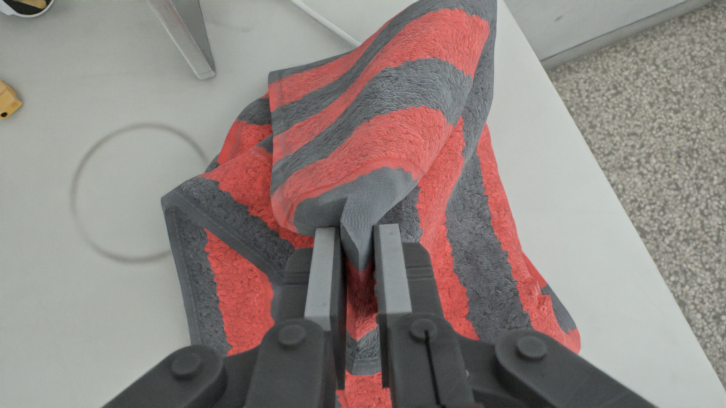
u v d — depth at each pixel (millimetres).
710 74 1086
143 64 260
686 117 1063
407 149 137
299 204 132
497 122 254
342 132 156
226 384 87
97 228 241
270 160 203
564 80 1080
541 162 249
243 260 218
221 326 223
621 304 234
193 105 255
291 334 89
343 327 113
